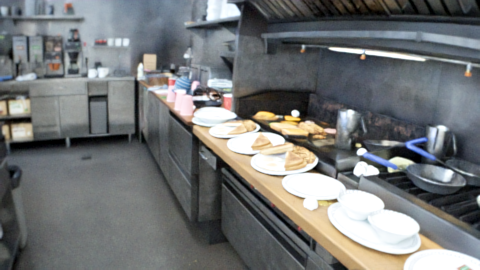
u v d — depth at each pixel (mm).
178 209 2755
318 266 1272
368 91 1850
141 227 2408
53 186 2826
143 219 2522
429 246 848
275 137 1564
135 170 3449
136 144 4316
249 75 1992
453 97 1396
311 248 1292
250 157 1389
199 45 4441
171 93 2509
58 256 1908
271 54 1954
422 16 1005
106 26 4148
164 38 4647
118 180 3152
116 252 2069
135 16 4306
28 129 3651
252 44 1928
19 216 1854
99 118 4015
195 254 2190
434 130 1323
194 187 2104
